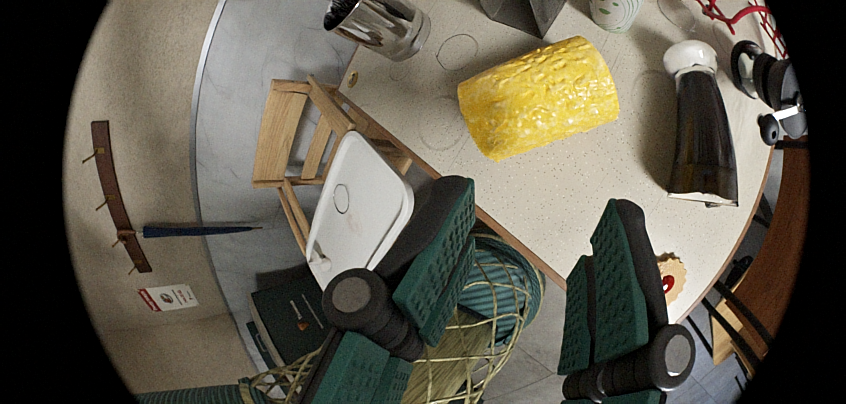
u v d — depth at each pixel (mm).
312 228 478
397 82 319
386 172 339
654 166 144
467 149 260
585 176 188
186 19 189
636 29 132
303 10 484
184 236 497
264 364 776
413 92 302
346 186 399
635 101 150
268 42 472
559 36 188
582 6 164
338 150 395
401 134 316
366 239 374
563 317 801
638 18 126
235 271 836
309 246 510
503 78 152
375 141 439
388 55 293
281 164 598
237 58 420
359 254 390
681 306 106
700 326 311
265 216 867
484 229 978
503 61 228
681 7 79
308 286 1139
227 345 686
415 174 1253
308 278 1188
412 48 286
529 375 860
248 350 778
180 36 205
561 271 200
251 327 924
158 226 358
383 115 337
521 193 226
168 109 287
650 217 146
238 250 806
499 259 722
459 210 62
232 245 761
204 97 392
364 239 378
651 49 127
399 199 325
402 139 315
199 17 224
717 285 131
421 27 266
